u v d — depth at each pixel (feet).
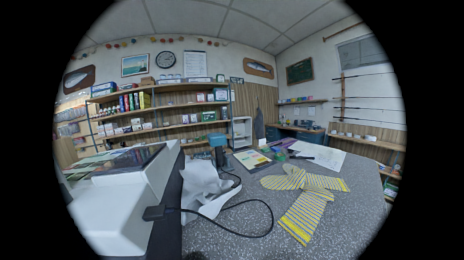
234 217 0.526
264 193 0.716
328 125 4.013
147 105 3.488
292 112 6.346
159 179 0.385
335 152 1.134
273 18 2.774
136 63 3.008
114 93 2.361
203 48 4.265
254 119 6.674
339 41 2.074
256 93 6.316
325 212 0.389
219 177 1.006
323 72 3.537
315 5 1.402
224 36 4.322
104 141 2.989
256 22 3.188
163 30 2.932
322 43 2.882
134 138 3.810
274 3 1.931
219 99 4.524
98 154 0.511
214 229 0.442
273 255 0.261
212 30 3.732
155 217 0.193
